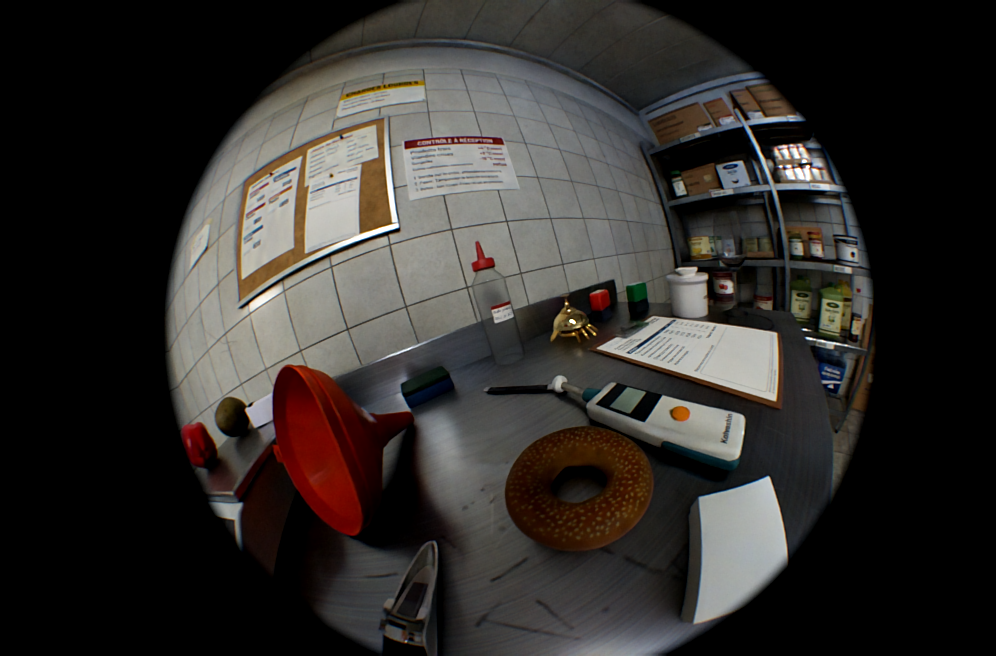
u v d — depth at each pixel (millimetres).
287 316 251
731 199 661
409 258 386
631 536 67
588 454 124
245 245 131
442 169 376
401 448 200
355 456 85
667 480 94
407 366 381
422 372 398
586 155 586
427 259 406
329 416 83
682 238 1095
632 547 59
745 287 825
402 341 402
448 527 99
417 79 235
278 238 198
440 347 412
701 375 176
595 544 59
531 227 516
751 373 130
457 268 441
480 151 409
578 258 606
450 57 233
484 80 337
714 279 860
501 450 180
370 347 367
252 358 188
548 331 540
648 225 818
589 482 121
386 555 63
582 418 196
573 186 569
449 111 334
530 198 502
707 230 952
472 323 475
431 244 404
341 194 266
